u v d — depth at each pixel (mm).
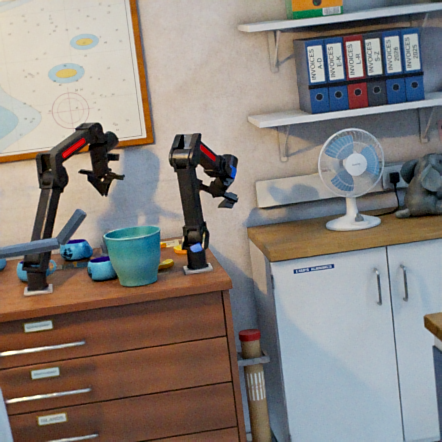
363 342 4416
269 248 4325
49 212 4074
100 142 4274
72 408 3964
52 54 4507
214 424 4042
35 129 4545
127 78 4561
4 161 4550
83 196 4636
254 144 4696
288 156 4723
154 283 4008
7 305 3938
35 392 3937
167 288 3924
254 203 4735
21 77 4506
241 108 4664
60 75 4524
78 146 4189
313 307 4366
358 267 4365
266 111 4680
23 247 596
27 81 4511
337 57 4447
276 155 4715
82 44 4516
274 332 4428
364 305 4392
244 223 4743
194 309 3965
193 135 4059
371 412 4467
